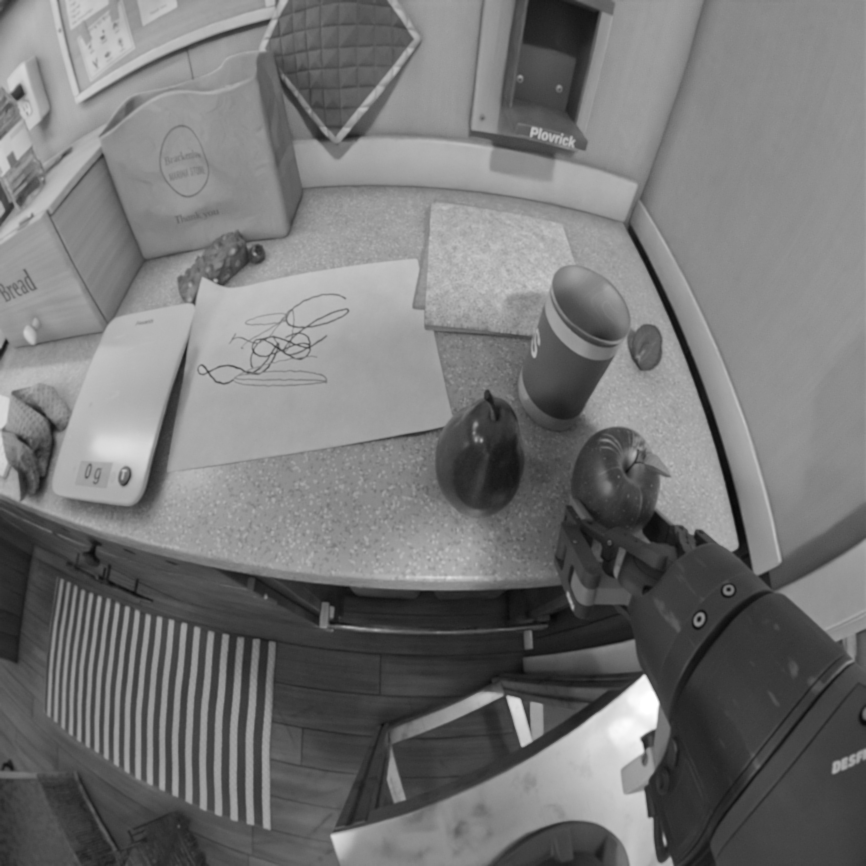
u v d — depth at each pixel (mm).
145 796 689
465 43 360
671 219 425
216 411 328
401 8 314
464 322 381
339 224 467
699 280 379
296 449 315
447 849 260
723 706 77
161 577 531
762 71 176
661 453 329
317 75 351
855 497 140
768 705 60
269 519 285
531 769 300
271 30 316
